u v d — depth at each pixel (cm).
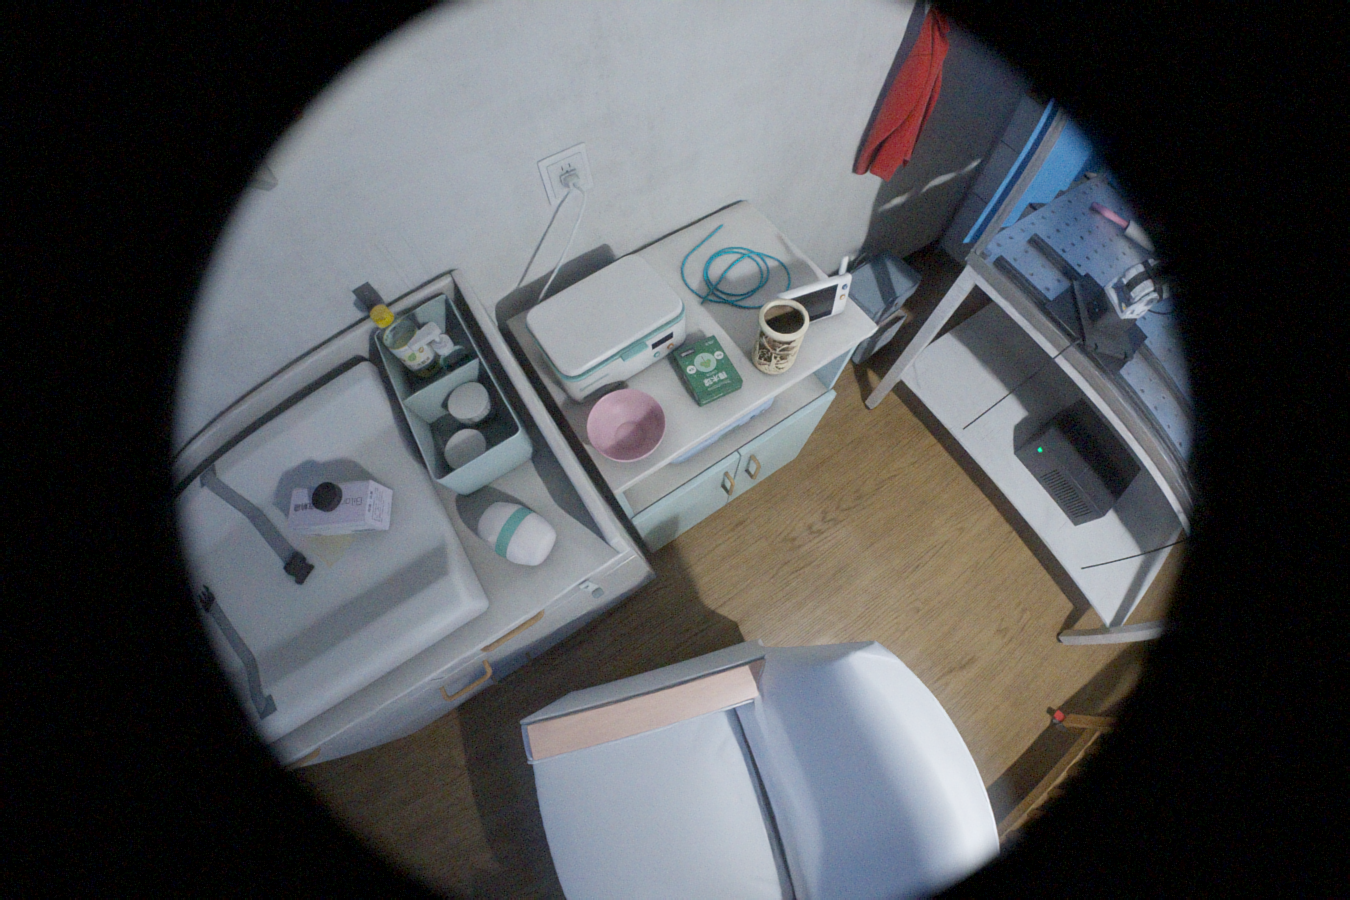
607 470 74.9
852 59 81.0
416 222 62.4
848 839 64.0
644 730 75.6
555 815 81.6
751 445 105.2
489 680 117.3
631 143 72.6
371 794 120.8
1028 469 131.9
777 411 108.1
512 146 61.7
